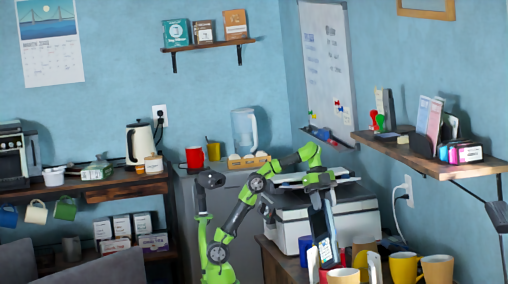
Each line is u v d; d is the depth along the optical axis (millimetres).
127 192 6254
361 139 4444
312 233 4255
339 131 5666
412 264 4211
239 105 6757
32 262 5744
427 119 3984
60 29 6551
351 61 5338
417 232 4713
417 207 4672
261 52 6742
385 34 4798
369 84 5117
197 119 6729
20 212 6634
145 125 6437
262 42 6737
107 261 5235
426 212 4569
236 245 6305
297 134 6667
